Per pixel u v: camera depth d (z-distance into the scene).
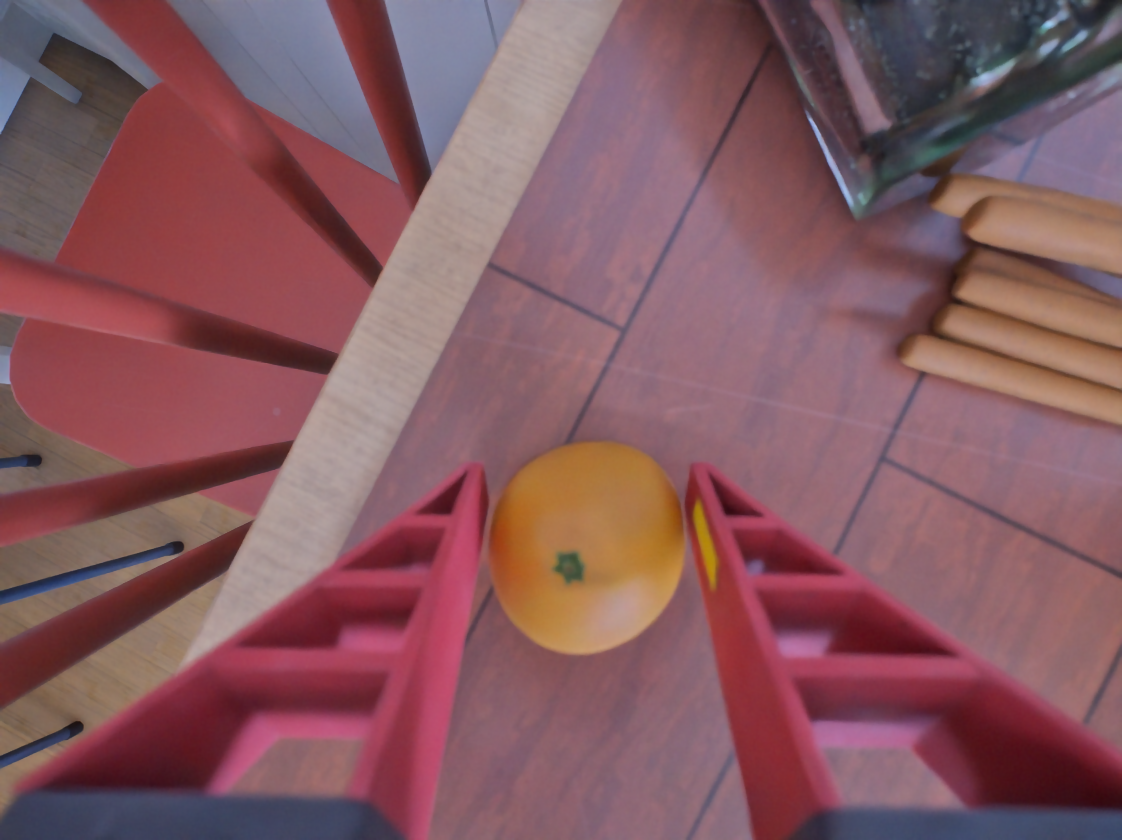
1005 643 0.130
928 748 0.070
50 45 0.946
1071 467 0.130
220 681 0.064
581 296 0.140
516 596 0.092
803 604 0.074
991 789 0.064
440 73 0.458
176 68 0.131
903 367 0.134
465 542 0.088
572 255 0.140
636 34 0.142
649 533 0.090
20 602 0.906
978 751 0.064
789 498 0.134
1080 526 0.130
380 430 0.143
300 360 0.264
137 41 0.121
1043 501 0.131
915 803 0.129
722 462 0.136
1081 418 0.131
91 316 0.139
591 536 0.087
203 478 0.230
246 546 0.144
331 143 0.798
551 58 0.144
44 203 0.934
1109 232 0.094
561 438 0.138
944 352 0.124
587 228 0.140
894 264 0.135
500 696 0.137
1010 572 0.130
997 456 0.132
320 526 0.143
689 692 0.134
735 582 0.073
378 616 0.079
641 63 0.141
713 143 0.139
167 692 0.058
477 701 0.137
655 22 0.141
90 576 0.738
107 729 0.054
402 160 0.278
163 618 0.889
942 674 0.059
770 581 0.073
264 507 0.144
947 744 0.067
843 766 0.131
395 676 0.060
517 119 0.144
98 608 0.212
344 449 0.143
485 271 0.141
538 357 0.140
